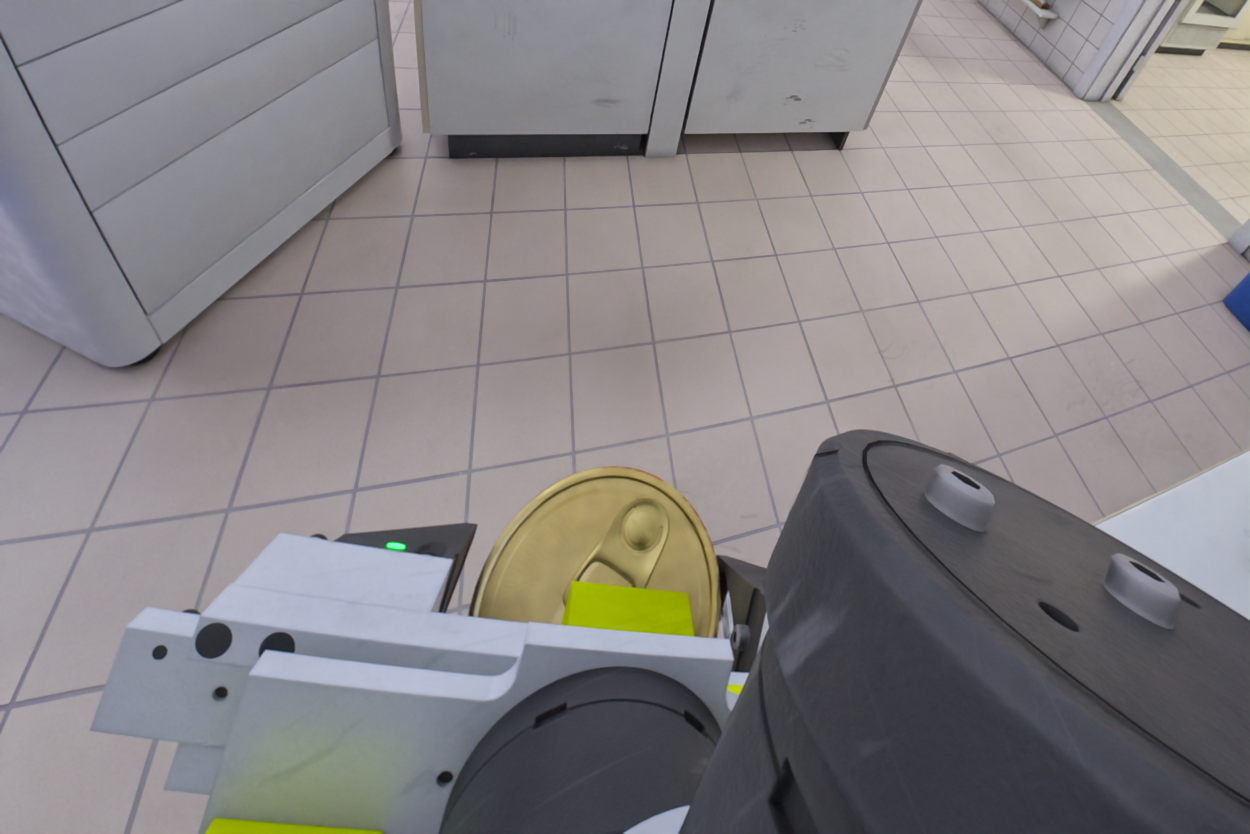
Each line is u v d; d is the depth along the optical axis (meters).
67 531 0.798
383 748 0.098
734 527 1.072
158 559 0.808
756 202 1.801
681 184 1.781
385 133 1.496
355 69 1.322
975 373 1.489
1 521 0.781
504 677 0.109
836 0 1.715
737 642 0.160
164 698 0.104
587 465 1.095
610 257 1.502
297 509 0.912
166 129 0.921
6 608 0.713
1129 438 1.432
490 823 0.083
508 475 1.044
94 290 0.877
